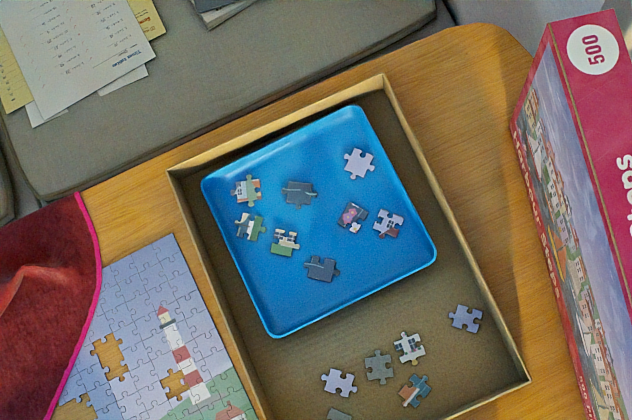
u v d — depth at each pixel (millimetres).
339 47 1251
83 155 1258
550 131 694
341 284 862
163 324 880
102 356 882
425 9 1250
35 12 1317
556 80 634
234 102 1252
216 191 899
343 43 1251
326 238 874
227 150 885
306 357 854
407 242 863
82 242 909
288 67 1253
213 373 862
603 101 602
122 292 892
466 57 907
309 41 1255
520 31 1009
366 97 907
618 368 640
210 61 1267
